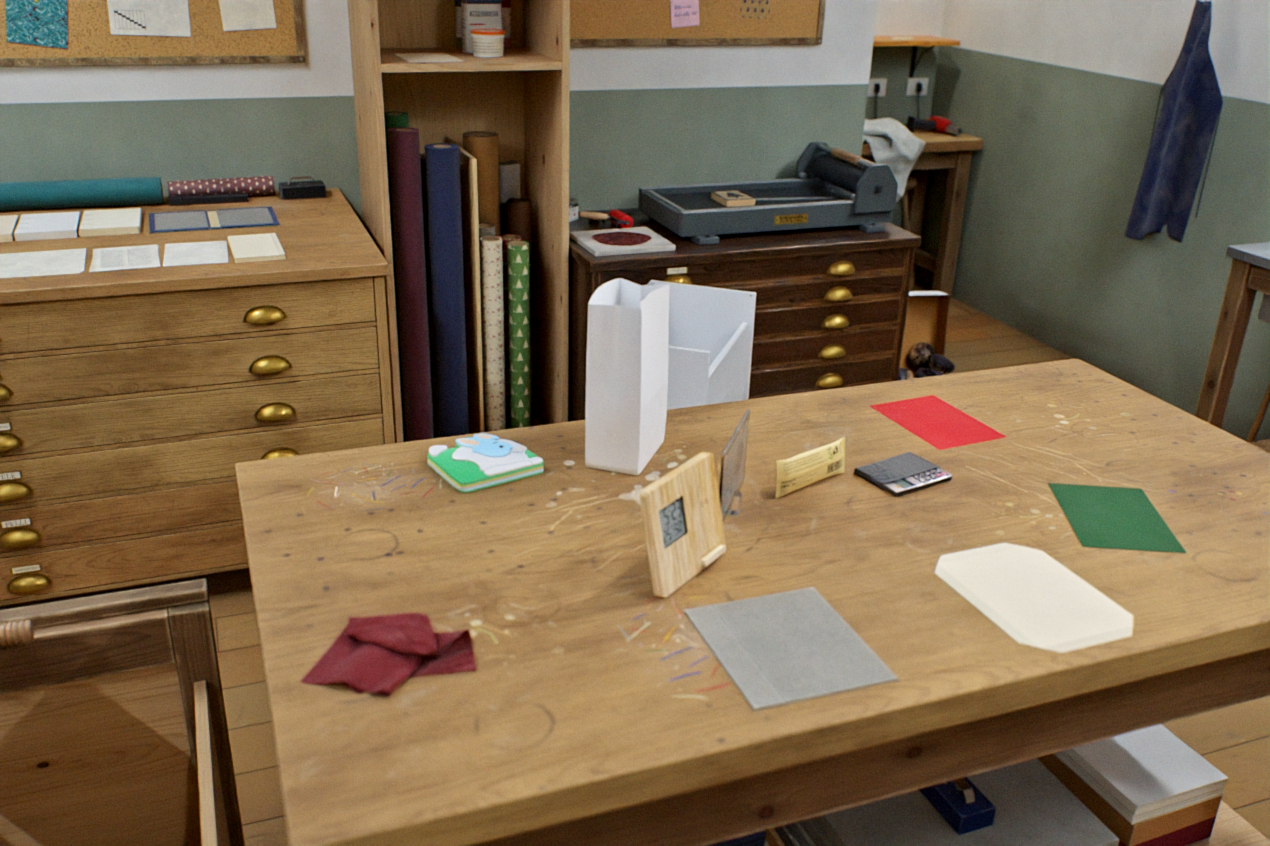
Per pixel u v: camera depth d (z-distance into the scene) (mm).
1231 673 1625
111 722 1839
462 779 1201
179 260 2838
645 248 3474
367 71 3227
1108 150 4692
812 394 2208
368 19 3101
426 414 3613
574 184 3907
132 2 3219
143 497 2896
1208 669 1602
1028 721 1505
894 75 5621
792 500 1802
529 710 1309
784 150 4140
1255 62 4004
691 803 1341
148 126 3369
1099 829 1930
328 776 1200
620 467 1864
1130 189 4607
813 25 3979
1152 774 2030
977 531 1727
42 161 3306
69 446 2781
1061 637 1473
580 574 1581
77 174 3351
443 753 1238
